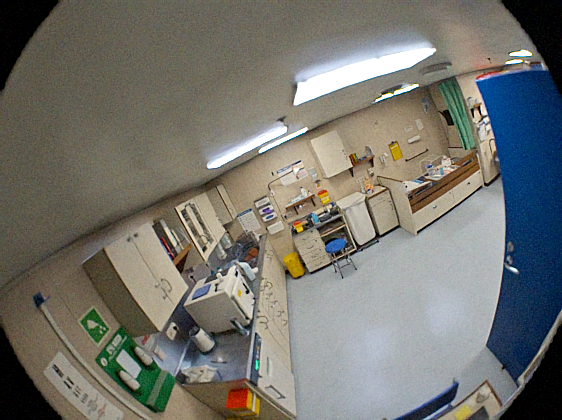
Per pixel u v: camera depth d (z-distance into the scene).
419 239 3.087
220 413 1.306
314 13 0.267
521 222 0.594
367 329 2.115
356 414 1.181
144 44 0.175
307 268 4.134
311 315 2.829
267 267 3.181
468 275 1.839
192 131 0.657
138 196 1.172
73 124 0.208
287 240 4.168
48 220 0.405
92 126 0.257
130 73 0.212
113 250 1.032
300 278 3.911
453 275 2.015
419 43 0.550
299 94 0.784
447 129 3.599
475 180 3.014
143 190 1.101
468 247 2.205
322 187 3.969
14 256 0.295
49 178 0.260
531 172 0.453
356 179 3.931
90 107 0.210
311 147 3.613
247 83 0.497
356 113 3.685
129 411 0.643
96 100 0.208
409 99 3.595
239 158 2.624
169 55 0.230
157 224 1.766
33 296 0.483
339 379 1.652
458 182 3.024
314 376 1.820
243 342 1.553
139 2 0.105
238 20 0.226
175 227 2.050
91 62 0.136
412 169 3.901
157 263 1.402
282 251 4.213
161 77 0.273
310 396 1.583
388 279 2.707
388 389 1.277
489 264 1.707
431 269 2.361
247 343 1.524
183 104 0.425
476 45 0.603
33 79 0.070
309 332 2.523
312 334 2.465
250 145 1.735
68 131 0.210
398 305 2.185
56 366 0.393
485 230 2.196
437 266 2.333
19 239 0.281
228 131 0.939
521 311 0.575
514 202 0.627
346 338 2.147
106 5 0.077
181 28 0.187
